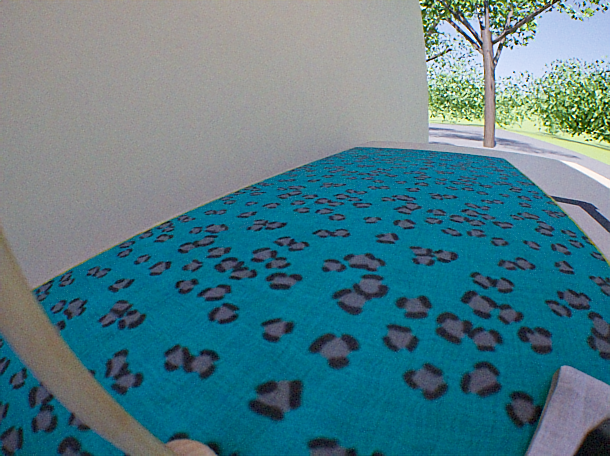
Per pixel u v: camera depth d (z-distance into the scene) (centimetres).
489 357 8.4
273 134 55.5
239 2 38.6
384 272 15.7
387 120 128.1
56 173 22.0
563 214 20.2
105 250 21.9
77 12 17.4
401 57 146.7
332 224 23.4
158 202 35.8
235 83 43.7
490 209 23.5
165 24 28.8
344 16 73.9
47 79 17.8
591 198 24.3
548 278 11.9
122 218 31.1
